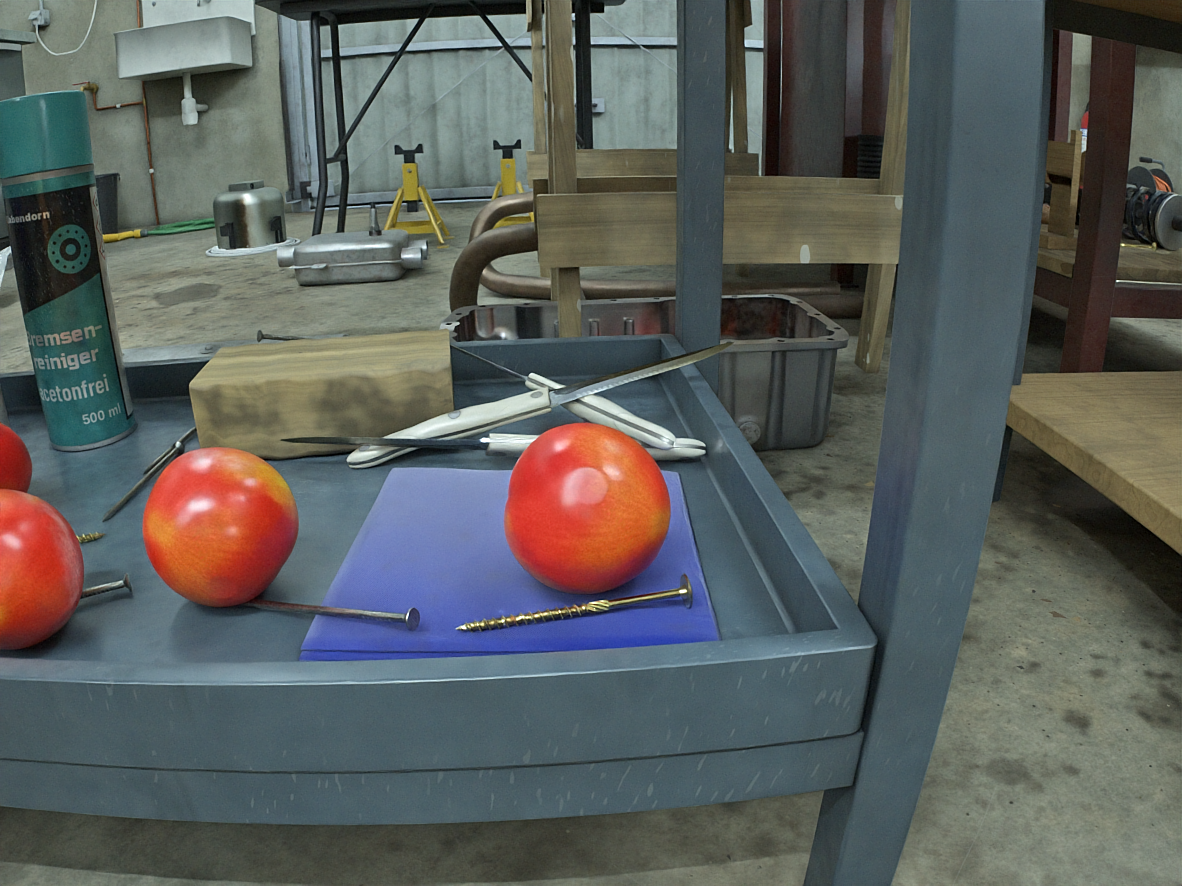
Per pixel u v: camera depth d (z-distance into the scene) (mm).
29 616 283
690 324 610
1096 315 877
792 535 337
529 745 268
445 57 3272
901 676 270
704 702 267
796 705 271
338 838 402
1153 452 557
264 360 509
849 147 1591
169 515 309
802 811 417
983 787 420
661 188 1026
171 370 603
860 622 277
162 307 1679
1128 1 563
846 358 1205
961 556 253
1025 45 194
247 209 2307
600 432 322
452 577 355
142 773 264
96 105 3165
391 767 267
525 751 268
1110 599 585
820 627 294
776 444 870
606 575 313
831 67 1700
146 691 248
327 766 265
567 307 833
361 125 3335
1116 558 642
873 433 924
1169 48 621
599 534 304
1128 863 351
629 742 271
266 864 381
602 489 305
